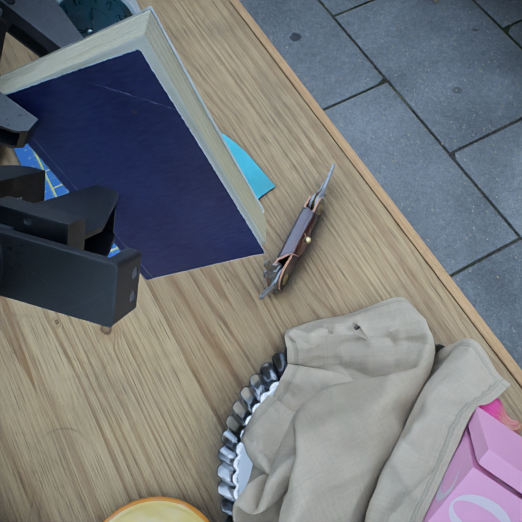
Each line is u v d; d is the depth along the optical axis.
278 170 0.634
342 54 1.726
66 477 0.506
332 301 0.569
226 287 0.577
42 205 0.262
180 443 0.516
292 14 1.797
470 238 1.463
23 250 0.224
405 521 0.395
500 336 1.356
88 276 0.223
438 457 0.413
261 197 0.620
